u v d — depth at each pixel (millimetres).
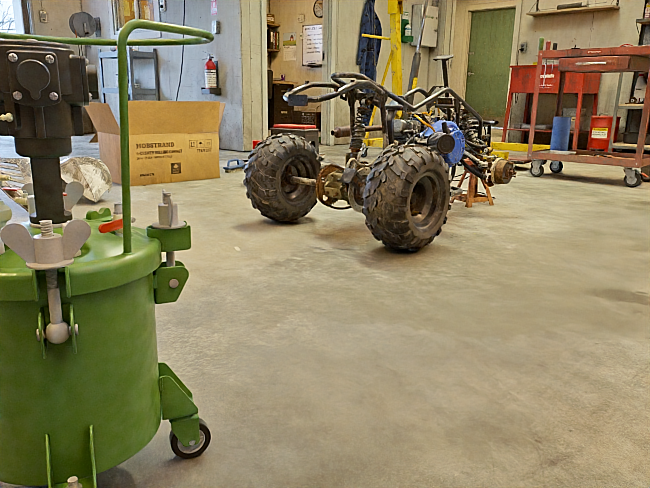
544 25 6446
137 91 6187
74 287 655
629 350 1319
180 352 1268
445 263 1974
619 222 2675
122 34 628
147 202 2971
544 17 6431
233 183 3645
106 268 675
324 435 968
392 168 1959
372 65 6518
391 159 1974
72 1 7139
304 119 8775
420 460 907
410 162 1958
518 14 6604
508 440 965
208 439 906
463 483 856
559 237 2371
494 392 1119
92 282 666
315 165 2546
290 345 1310
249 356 1253
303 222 2570
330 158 5165
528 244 2248
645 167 3946
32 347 668
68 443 708
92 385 706
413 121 2562
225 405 1056
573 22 6236
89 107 3525
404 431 984
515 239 2324
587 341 1363
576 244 2261
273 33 9217
